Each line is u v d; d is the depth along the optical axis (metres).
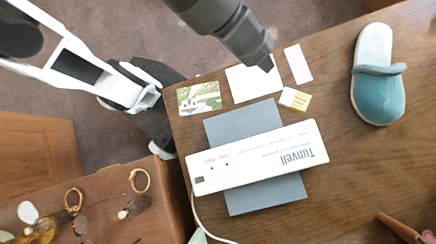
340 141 0.472
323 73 0.494
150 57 1.452
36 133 1.231
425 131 0.442
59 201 0.556
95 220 0.529
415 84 0.454
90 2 1.604
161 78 1.231
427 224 0.425
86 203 0.539
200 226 0.511
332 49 0.496
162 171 0.523
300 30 1.267
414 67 0.458
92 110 1.503
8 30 0.432
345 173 0.464
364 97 0.432
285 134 0.432
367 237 0.443
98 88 0.666
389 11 0.479
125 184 0.523
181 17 0.229
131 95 0.741
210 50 1.369
